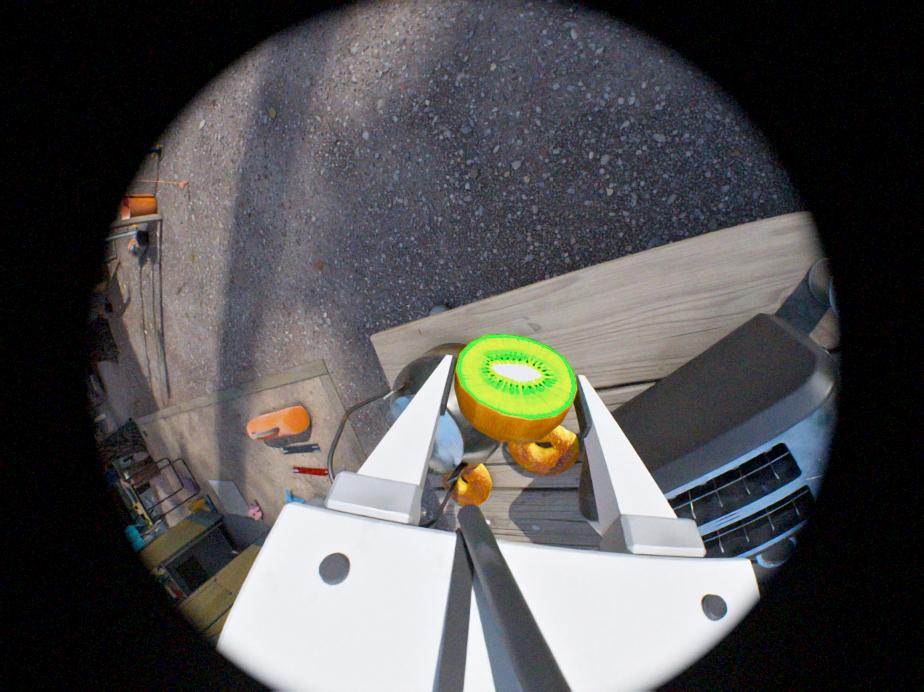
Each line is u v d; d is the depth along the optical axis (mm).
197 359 2481
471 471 558
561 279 414
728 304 342
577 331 427
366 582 61
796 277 300
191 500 4059
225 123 1521
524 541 598
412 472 96
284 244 1615
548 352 160
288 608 55
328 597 57
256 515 2911
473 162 1101
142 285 2582
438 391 129
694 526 86
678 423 296
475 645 54
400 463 98
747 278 325
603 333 414
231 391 2365
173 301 2364
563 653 53
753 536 255
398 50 1053
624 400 431
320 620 54
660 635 56
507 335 167
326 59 1173
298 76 1254
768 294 320
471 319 486
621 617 59
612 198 968
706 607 58
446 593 61
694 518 272
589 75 867
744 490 252
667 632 56
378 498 86
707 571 67
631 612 60
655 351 394
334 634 52
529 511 567
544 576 65
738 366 283
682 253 346
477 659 52
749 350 286
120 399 4350
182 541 3212
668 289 365
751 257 316
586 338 425
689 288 355
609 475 103
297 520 69
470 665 51
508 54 926
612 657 53
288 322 1804
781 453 246
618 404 437
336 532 68
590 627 57
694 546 81
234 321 2038
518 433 133
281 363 1963
